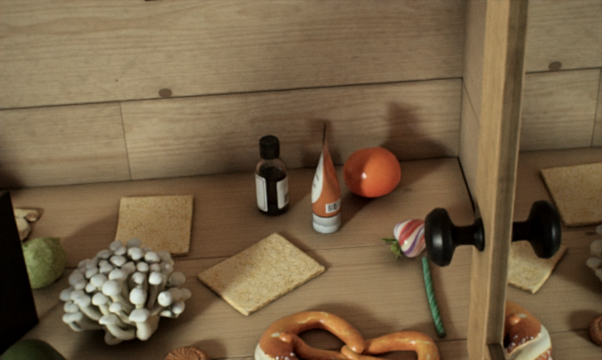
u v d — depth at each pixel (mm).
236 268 1326
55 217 1423
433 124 1470
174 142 1455
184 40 1375
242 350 1228
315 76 1416
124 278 1202
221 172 1487
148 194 1455
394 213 1407
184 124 1441
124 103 1420
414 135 1477
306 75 1415
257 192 1401
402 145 1484
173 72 1398
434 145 1488
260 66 1403
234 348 1231
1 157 1448
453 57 1416
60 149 1448
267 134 1459
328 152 1345
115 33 1363
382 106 1448
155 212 1415
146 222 1400
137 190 1462
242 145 1466
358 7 1367
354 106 1445
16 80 1388
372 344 1209
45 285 1310
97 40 1366
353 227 1388
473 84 1363
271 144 1358
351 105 1444
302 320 1239
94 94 1407
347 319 1261
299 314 1244
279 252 1347
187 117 1436
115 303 1191
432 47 1406
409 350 1220
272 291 1293
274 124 1451
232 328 1256
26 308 1248
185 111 1431
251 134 1457
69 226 1408
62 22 1349
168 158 1468
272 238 1368
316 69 1411
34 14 1341
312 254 1351
